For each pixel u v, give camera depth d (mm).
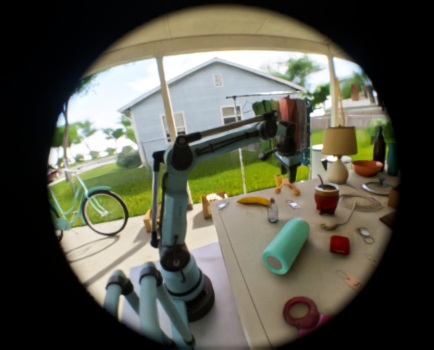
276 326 252
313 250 421
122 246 1721
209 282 473
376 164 862
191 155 330
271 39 1979
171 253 361
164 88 1908
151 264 194
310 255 406
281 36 1988
